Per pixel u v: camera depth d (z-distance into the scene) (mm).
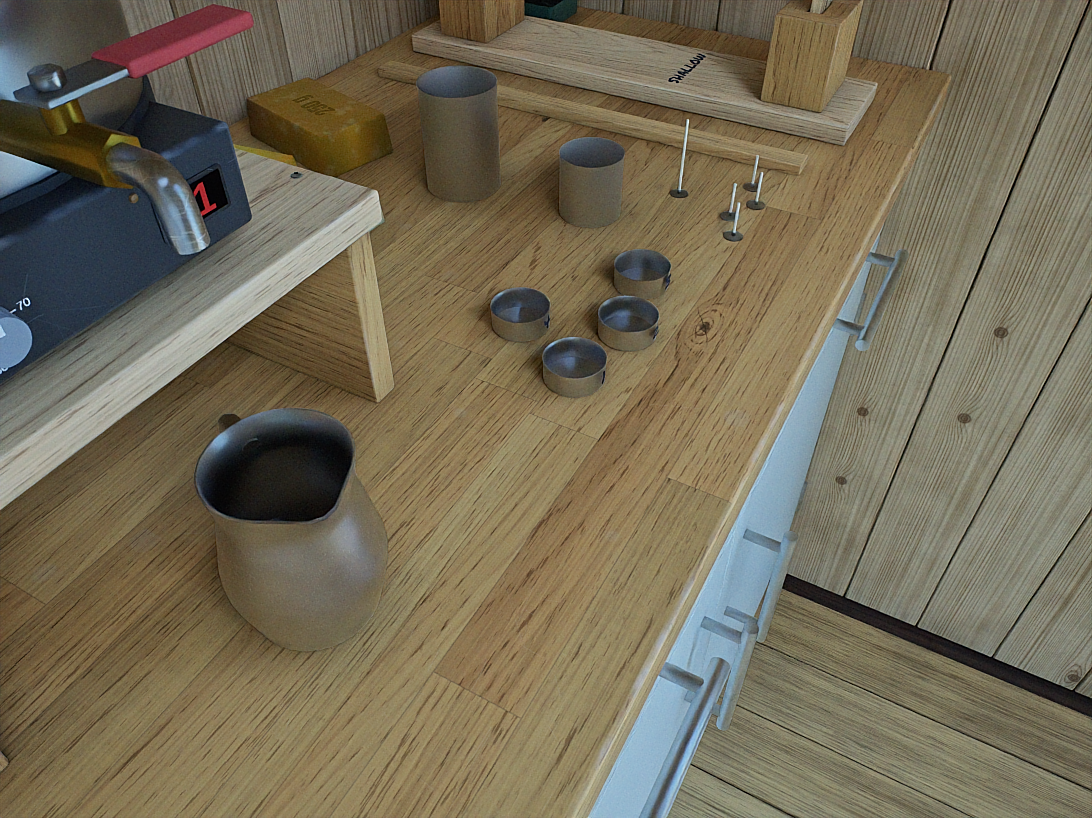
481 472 462
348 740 353
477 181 665
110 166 260
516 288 561
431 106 626
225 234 361
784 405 505
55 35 290
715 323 559
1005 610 1280
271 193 415
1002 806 1188
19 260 284
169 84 727
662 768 454
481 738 353
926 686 1320
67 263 300
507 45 871
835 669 1342
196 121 342
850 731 1268
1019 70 847
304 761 346
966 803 1191
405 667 377
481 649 383
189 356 344
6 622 395
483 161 657
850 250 622
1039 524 1158
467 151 645
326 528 333
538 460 469
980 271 989
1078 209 898
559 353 527
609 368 526
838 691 1315
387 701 365
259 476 378
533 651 383
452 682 372
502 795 336
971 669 1341
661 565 417
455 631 390
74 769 344
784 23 719
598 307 572
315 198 411
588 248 625
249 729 356
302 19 835
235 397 507
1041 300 974
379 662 379
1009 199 927
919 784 1210
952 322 1044
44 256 292
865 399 1175
